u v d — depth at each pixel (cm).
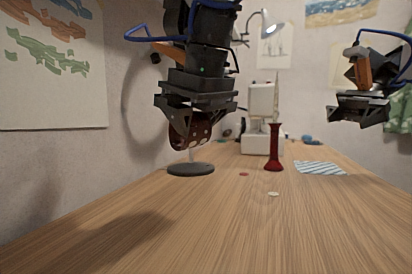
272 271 24.8
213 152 99.1
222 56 28.4
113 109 53.6
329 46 139.9
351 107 53.6
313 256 27.2
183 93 27.2
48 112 37.8
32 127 35.5
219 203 43.3
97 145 49.1
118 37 54.6
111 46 52.4
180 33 30.5
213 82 28.3
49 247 29.9
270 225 34.9
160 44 33.9
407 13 129.4
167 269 25.3
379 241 30.7
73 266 26.0
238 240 30.9
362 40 134.8
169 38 27.5
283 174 63.2
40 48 36.7
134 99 61.5
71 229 34.2
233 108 34.7
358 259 26.9
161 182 56.9
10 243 31.8
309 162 77.2
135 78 61.7
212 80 28.0
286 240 30.8
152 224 35.6
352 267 25.5
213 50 27.5
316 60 143.0
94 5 47.1
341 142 144.9
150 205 42.9
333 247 29.0
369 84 52.1
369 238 31.2
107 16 50.8
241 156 89.4
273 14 146.8
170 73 29.2
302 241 30.5
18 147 34.1
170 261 26.6
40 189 37.3
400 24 130.2
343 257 27.1
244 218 37.2
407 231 33.8
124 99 57.4
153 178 60.5
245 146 91.1
